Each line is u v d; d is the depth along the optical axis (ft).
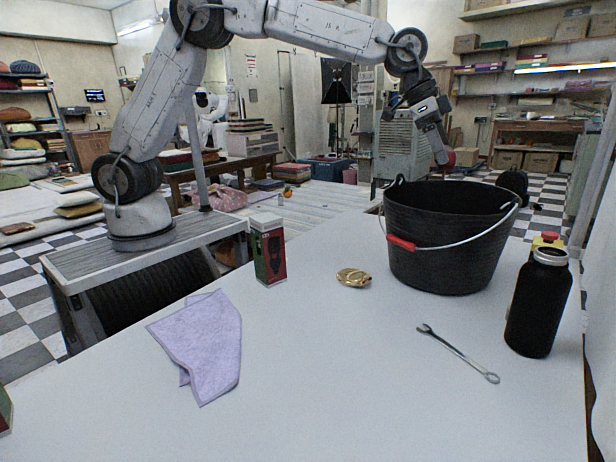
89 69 21.450
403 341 2.040
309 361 1.914
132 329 2.257
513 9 15.787
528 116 16.771
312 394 1.698
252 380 1.800
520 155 17.012
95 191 16.620
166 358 1.983
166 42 2.238
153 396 1.726
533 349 1.834
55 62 20.001
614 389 1.324
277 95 18.751
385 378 1.776
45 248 9.955
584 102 16.021
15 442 1.515
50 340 5.931
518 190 11.371
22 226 10.645
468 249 2.239
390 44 2.041
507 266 2.870
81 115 21.615
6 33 17.689
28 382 1.850
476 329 2.117
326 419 1.562
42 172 18.526
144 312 3.671
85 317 2.539
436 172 17.682
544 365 1.817
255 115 17.758
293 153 20.926
